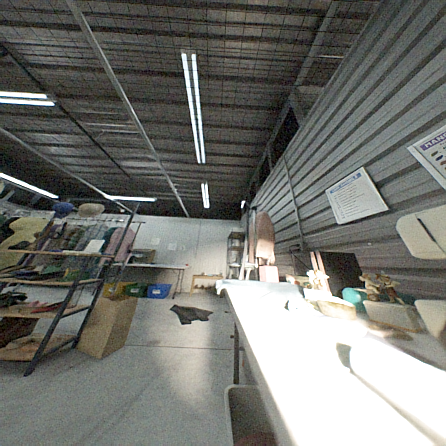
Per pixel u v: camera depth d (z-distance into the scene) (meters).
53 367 0.895
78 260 1.625
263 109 1.856
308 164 1.130
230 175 3.254
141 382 0.818
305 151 1.221
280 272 1.421
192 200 4.677
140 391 0.762
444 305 0.210
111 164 3.170
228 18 1.206
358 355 0.133
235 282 0.696
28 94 1.290
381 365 0.117
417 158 0.492
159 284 3.048
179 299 2.630
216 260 3.654
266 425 0.540
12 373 0.835
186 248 3.772
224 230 4.081
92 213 1.575
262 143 2.417
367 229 0.640
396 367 0.111
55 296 2.422
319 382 0.133
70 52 1.455
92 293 2.744
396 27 0.603
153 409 0.674
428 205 0.462
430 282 0.442
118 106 1.892
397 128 0.565
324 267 0.503
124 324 1.157
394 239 0.556
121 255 1.818
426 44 0.502
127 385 0.794
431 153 0.462
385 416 0.105
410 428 0.098
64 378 0.819
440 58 0.466
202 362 1.007
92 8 1.191
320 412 0.106
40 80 1.703
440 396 0.088
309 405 0.111
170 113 2.008
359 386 0.131
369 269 0.635
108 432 0.576
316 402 0.113
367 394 0.123
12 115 2.101
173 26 1.261
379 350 0.128
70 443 0.537
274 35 1.282
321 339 0.196
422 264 0.462
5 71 1.587
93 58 1.488
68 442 0.539
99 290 1.289
